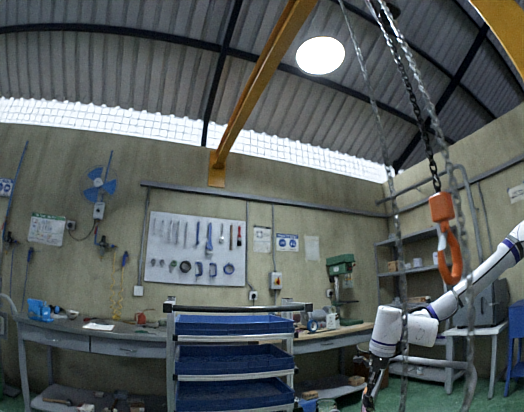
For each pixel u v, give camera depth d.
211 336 1.094
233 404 1.027
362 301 3.209
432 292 2.850
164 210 2.642
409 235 2.900
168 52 2.655
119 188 2.522
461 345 2.258
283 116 3.549
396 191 3.704
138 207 2.546
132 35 2.328
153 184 2.626
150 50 2.589
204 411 0.983
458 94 3.524
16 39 1.911
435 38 2.821
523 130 1.819
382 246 3.625
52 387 1.537
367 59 3.025
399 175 3.671
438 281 2.795
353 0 2.444
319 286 3.042
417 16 2.576
